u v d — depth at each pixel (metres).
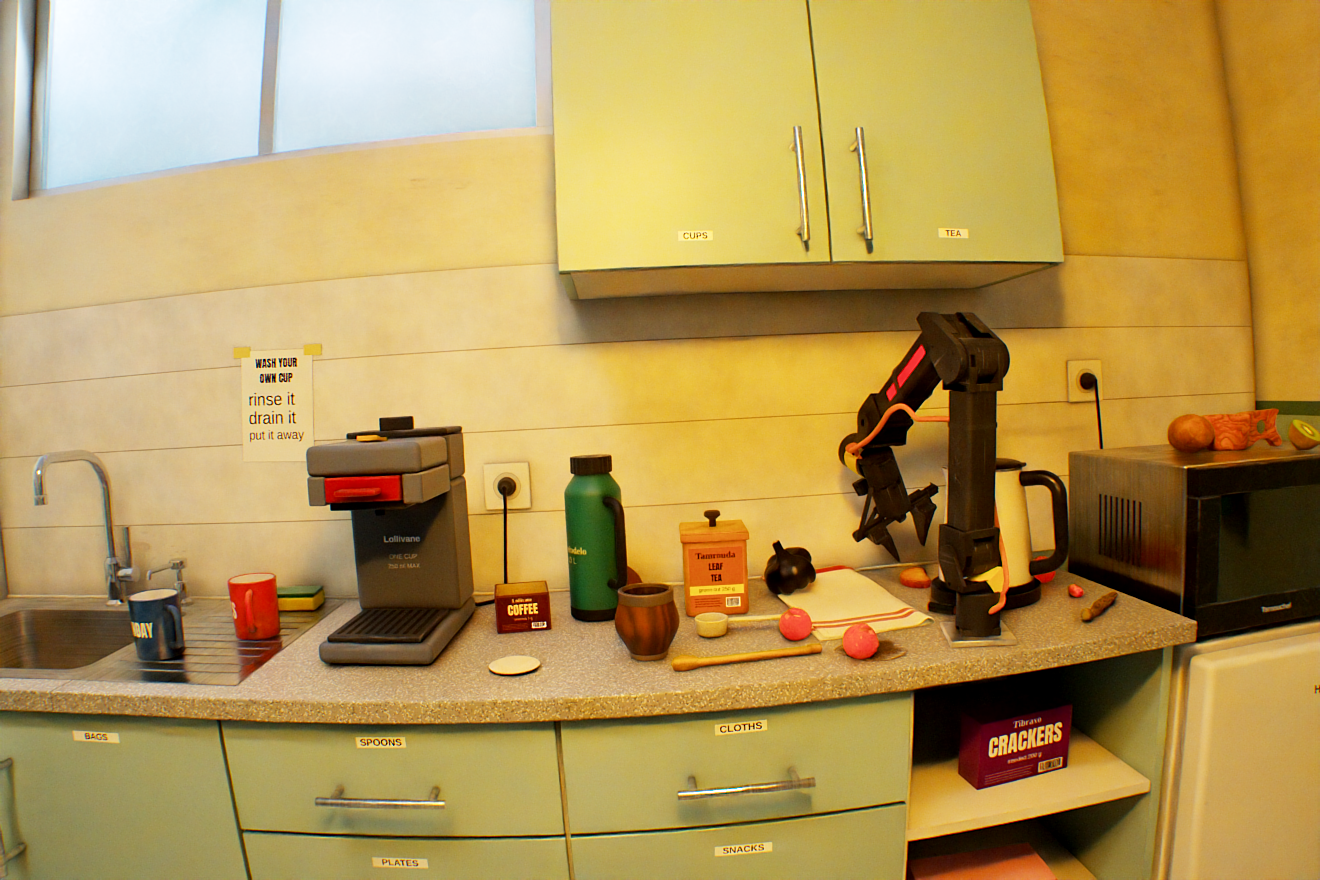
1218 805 0.900
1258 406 1.436
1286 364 1.351
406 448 0.978
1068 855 1.136
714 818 0.891
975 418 0.937
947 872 1.046
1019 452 1.410
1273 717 0.901
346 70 1.397
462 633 1.125
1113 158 1.414
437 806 0.829
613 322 1.364
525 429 1.361
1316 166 1.229
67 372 1.310
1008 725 1.011
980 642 0.923
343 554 1.349
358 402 1.344
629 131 1.059
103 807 0.849
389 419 1.130
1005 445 1.408
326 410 1.341
